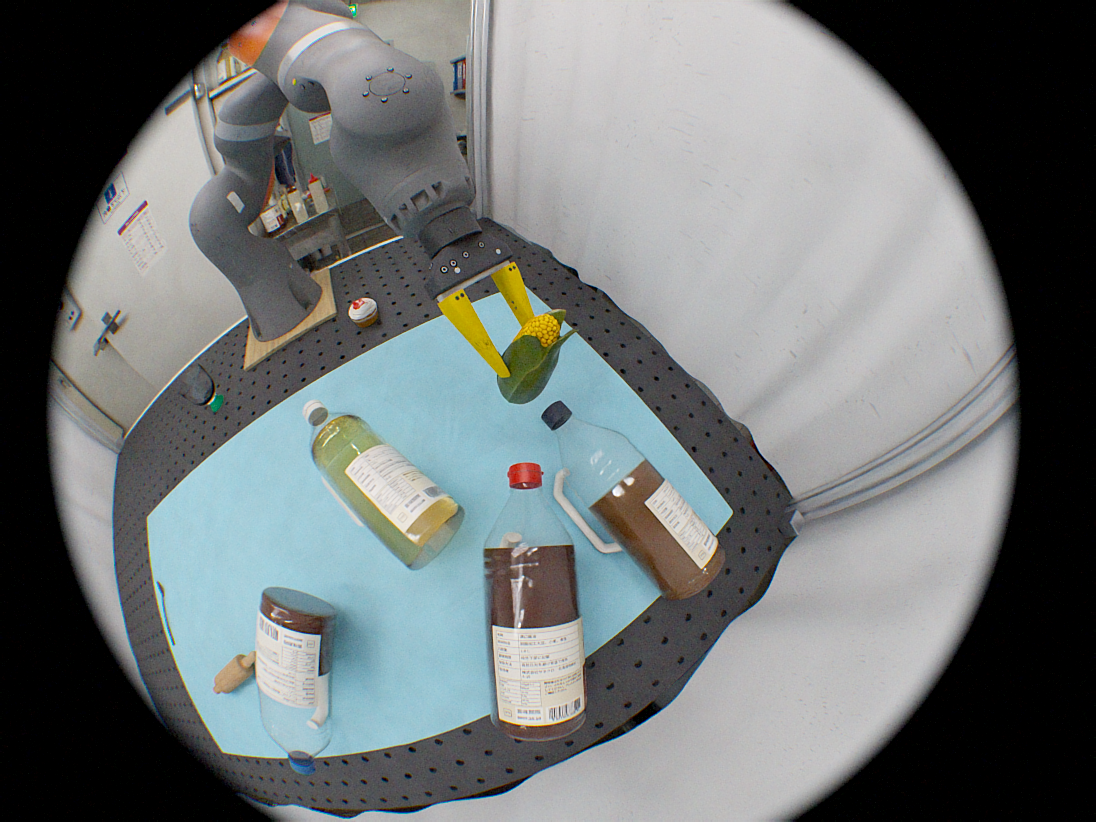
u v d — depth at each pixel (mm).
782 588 287
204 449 359
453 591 320
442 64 1133
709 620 303
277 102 121
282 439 400
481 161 660
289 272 463
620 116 303
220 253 274
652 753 149
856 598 134
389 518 267
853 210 131
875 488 204
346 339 527
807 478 367
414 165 168
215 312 713
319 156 1383
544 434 445
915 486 134
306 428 417
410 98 114
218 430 387
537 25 203
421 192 187
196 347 714
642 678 262
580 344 549
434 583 323
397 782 127
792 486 404
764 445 438
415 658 264
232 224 258
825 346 269
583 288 650
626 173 397
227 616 211
